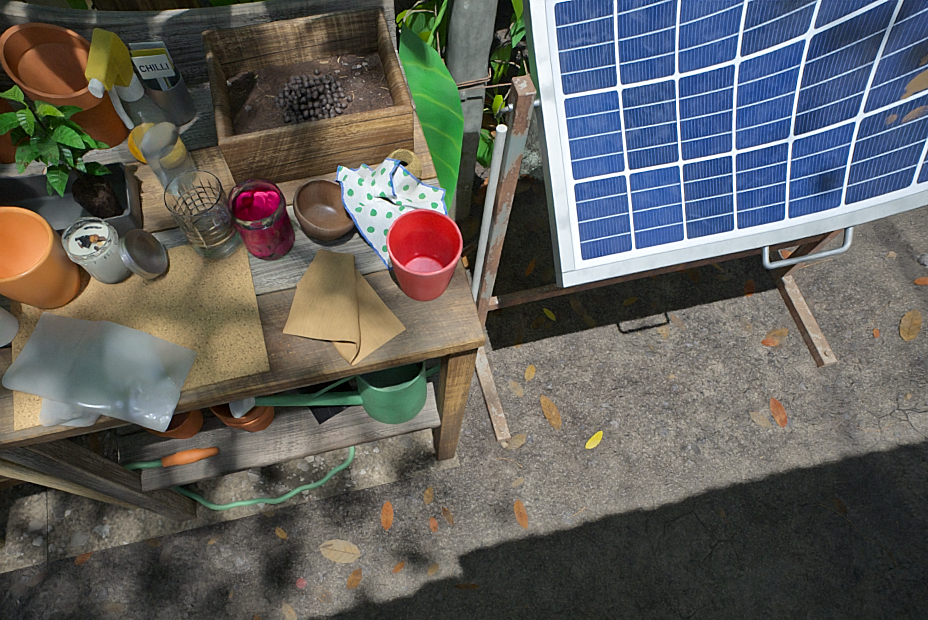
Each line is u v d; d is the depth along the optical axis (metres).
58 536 1.481
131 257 0.785
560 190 0.915
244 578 1.454
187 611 1.426
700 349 1.678
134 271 0.799
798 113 0.940
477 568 1.465
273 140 0.827
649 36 0.874
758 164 0.953
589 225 0.940
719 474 1.551
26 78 0.862
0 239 0.790
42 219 0.757
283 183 0.909
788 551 1.482
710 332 1.697
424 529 1.497
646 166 0.927
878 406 1.620
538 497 1.527
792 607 1.435
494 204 1.101
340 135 0.848
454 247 0.788
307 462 1.552
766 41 0.903
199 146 0.936
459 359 0.917
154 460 1.226
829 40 0.919
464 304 0.837
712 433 1.591
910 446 1.581
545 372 1.651
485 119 1.968
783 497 1.530
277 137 0.824
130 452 1.231
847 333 1.699
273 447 1.237
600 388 1.635
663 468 1.556
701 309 1.723
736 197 0.963
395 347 0.813
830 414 1.611
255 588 1.446
